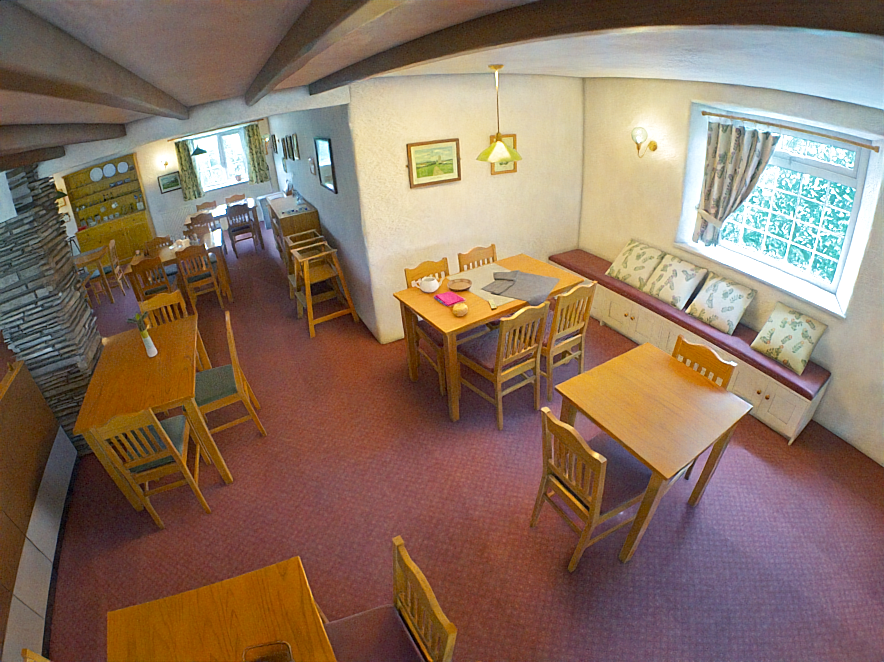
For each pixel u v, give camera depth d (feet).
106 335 14.236
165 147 22.068
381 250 11.143
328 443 9.004
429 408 9.865
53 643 4.315
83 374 7.820
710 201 9.735
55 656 4.126
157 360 7.783
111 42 1.638
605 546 6.351
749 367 8.194
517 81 10.730
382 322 12.112
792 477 6.760
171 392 6.807
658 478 4.943
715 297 9.370
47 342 7.209
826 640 3.870
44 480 6.340
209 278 14.714
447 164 10.890
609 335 12.045
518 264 10.744
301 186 18.022
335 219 13.363
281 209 16.534
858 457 6.689
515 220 12.767
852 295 6.572
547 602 5.624
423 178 10.759
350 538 6.886
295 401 10.327
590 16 2.006
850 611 4.085
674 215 10.509
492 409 9.688
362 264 11.753
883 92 3.127
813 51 2.380
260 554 6.545
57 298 6.998
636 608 5.288
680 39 3.228
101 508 7.128
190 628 3.249
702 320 9.557
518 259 11.043
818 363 7.651
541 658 4.849
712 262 9.859
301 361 11.901
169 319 14.988
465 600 5.790
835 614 4.158
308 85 8.459
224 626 3.324
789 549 5.457
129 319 7.467
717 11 1.367
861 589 4.310
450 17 2.868
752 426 8.204
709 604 5.053
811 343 7.315
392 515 7.305
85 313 8.305
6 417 5.662
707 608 5.004
